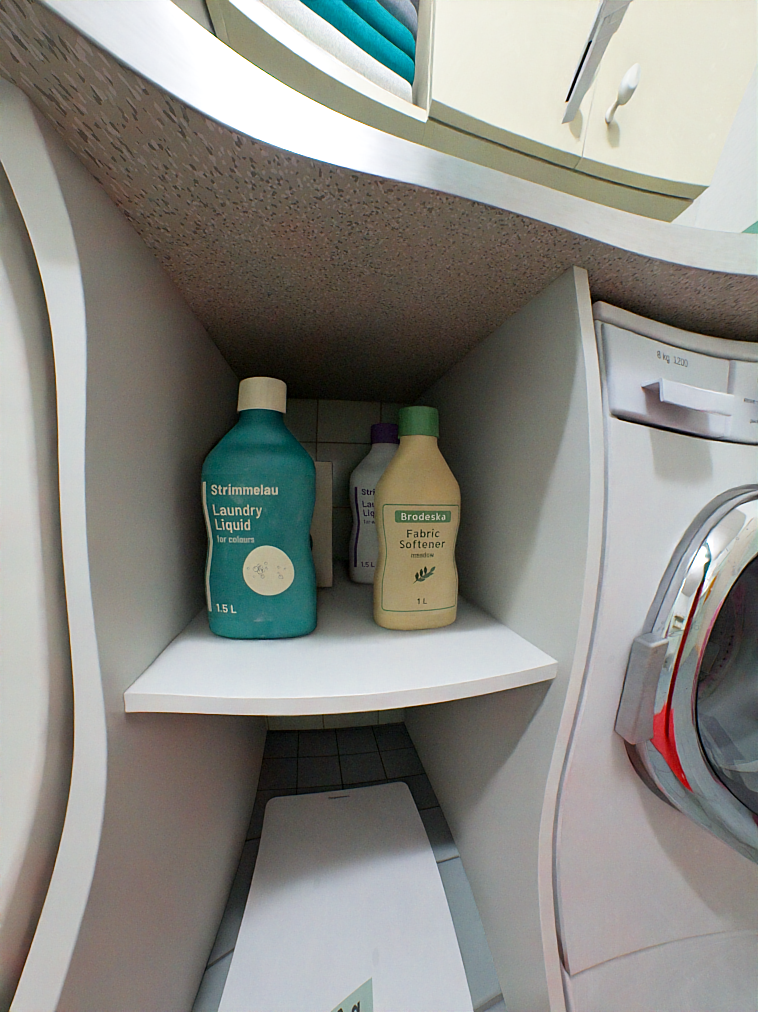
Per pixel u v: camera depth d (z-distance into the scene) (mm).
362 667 296
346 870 429
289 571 345
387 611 383
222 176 181
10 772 174
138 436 249
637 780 326
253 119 161
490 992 366
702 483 318
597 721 301
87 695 186
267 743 741
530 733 320
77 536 180
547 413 317
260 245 240
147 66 152
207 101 157
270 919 389
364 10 502
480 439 467
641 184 623
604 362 279
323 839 472
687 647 269
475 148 552
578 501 278
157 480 293
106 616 199
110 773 195
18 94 167
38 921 199
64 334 172
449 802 522
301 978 356
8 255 164
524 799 312
